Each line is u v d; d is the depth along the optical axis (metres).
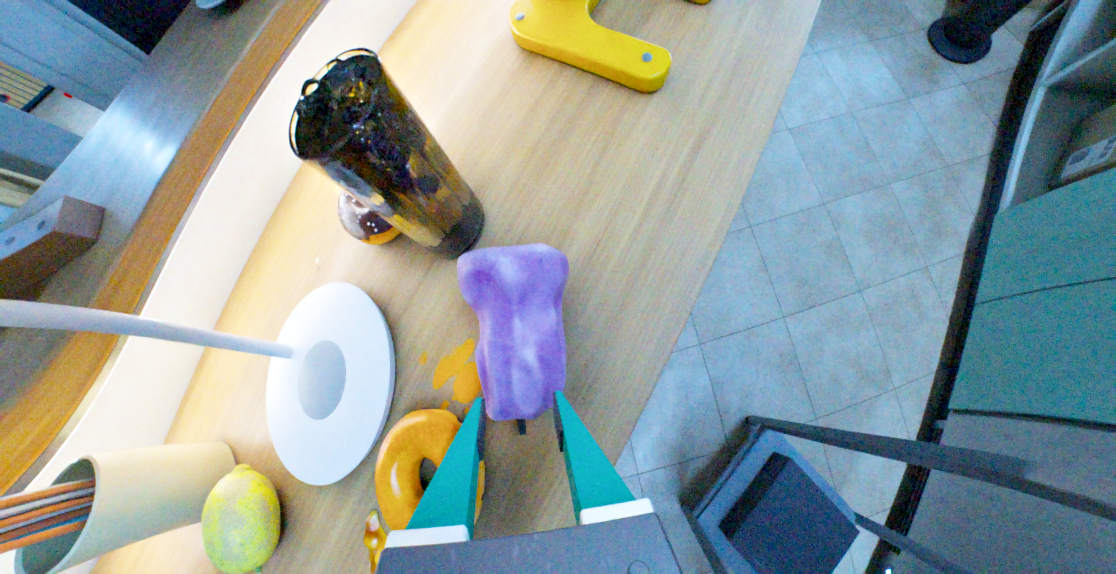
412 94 0.389
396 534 0.104
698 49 0.320
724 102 0.300
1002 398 0.661
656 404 1.088
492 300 0.220
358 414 0.286
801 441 0.969
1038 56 1.020
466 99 0.366
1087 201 0.672
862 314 1.005
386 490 0.240
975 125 1.038
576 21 0.332
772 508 0.743
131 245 0.236
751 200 1.170
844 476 0.916
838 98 1.184
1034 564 0.509
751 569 0.801
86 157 0.297
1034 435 0.579
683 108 0.307
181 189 0.256
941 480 0.729
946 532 0.657
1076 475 0.221
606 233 0.295
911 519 0.797
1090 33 0.933
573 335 0.280
